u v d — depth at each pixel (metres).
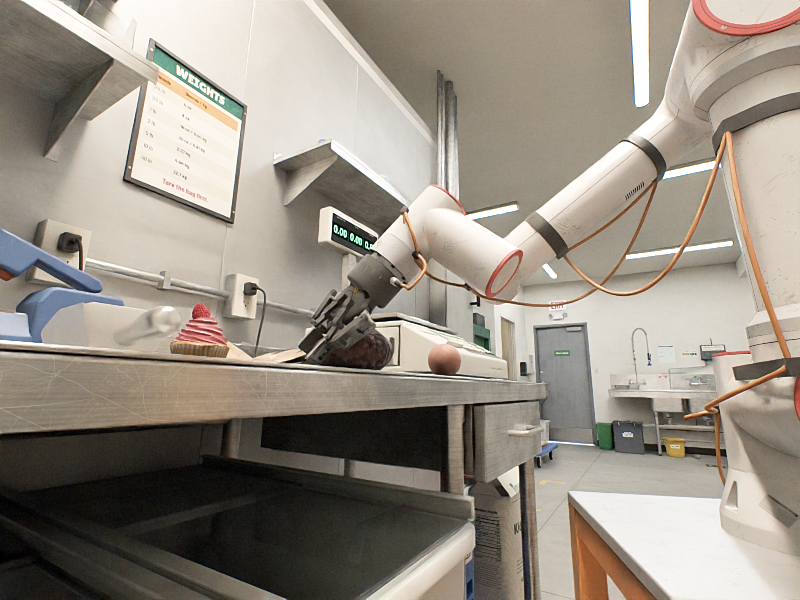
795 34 0.397
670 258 5.941
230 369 0.279
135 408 0.225
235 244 1.140
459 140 3.200
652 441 6.152
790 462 0.436
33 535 0.448
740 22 0.415
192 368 0.256
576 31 2.211
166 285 0.935
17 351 0.187
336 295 0.640
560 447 6.319
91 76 0.723
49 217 0.781
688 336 6.179
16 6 0.597
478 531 1.196
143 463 0.879
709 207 4.285
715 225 4.743
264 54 1.310
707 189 0.430
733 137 0.428
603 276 6.932
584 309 7.030
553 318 7.220
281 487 0.730
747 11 0.414
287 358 0.718
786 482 0.435
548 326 7.290
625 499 0.614
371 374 0.423
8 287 0.720
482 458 0.693
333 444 0.865
